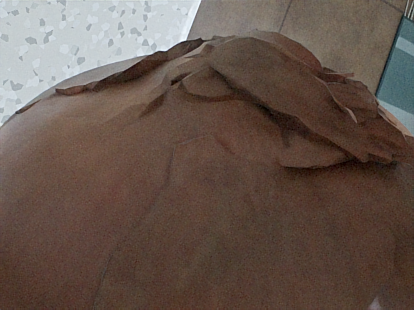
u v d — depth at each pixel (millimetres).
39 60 253
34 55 252
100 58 266
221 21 1453
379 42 1707
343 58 1655
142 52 276
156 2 274
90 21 261
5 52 246
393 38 1730
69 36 258
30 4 247
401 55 1750
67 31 257
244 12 1478
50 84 258
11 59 248
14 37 246
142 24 273
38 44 252
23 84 252
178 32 282
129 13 269
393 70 1746
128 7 268
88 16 260
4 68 247
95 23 262
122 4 266
